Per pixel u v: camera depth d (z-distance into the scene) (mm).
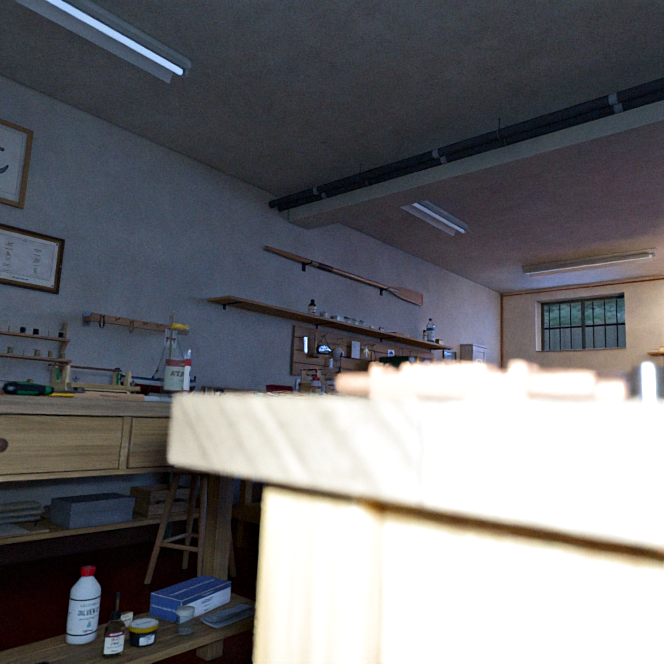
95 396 1344
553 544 201
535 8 2186
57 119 2991
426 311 5749
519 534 209
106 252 3153
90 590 1392
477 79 2661
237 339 3833
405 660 233
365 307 4962
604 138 2827
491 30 2321
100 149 3165
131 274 3262
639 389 246
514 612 206
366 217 4603
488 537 217
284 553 261
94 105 3043
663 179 3655
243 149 3486
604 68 2538
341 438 210
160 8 2275
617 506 146
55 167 2967
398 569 241
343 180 3665
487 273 6217
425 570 232
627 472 146
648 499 142
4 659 1273
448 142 3285
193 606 1489
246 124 3177
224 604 1689
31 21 2387
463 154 3200
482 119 3016
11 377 2740
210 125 3205
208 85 2807
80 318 3017
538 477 160
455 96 2810
